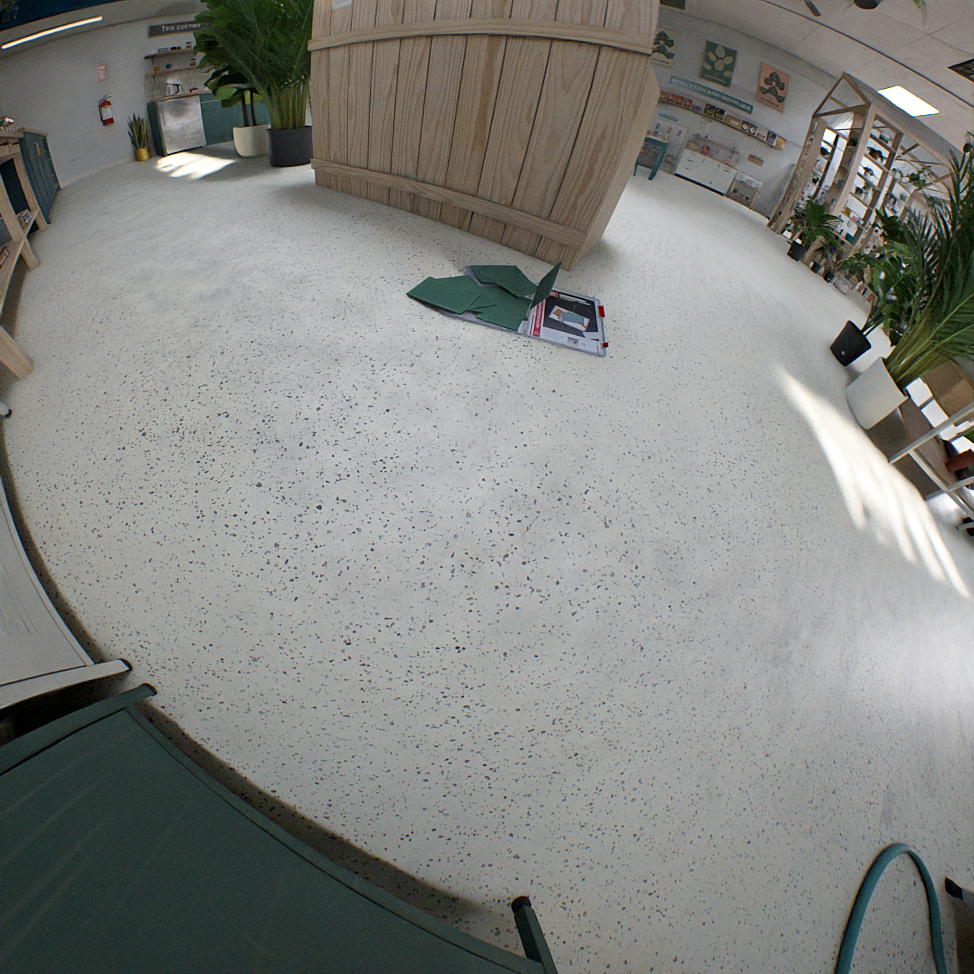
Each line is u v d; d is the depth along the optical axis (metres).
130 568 0.281
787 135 3.233
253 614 0.281
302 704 0.143
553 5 0.504
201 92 2.689
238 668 0.184
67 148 2.128
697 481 0.482
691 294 1.101
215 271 0.957
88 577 0.227
